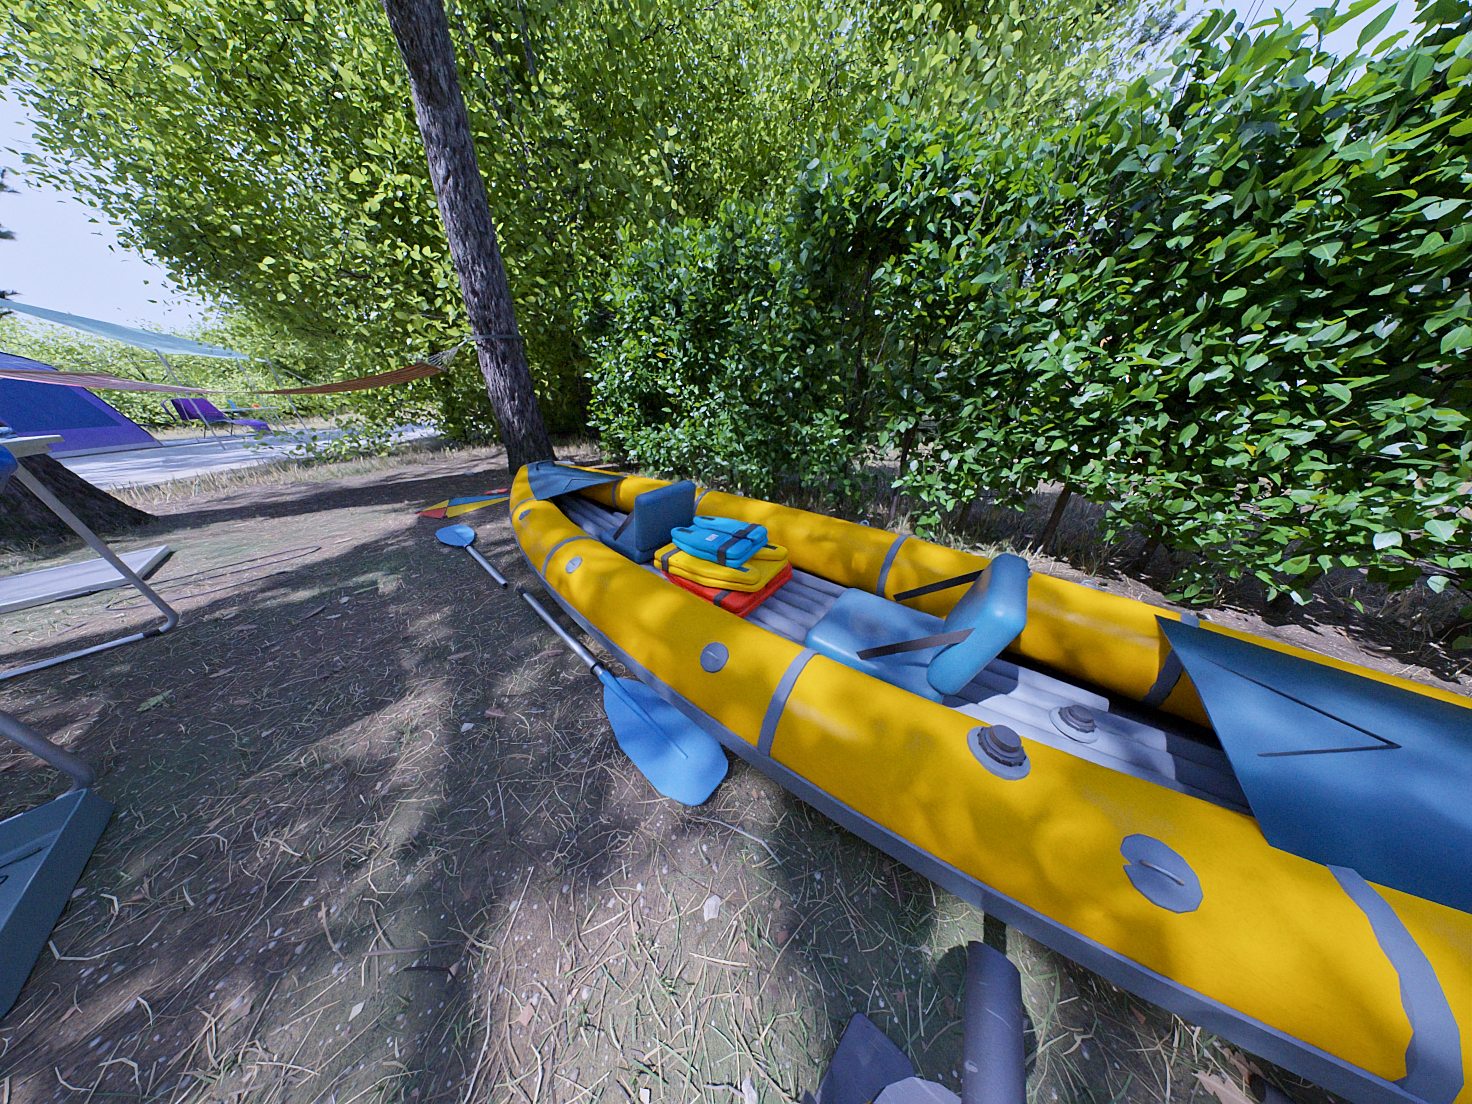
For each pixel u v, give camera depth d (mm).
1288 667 560
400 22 1905
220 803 661
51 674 1001
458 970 461
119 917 513
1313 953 300
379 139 2504
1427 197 620
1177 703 665
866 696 565
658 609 817
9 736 598
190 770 725
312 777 708
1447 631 938
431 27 2103
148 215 3359
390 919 508
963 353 1188
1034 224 1035
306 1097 374
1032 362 1024
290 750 764
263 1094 376
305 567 1618
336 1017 426
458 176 2349
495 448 4698
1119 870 363
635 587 900
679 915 505
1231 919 324
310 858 575
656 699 848
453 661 1009
